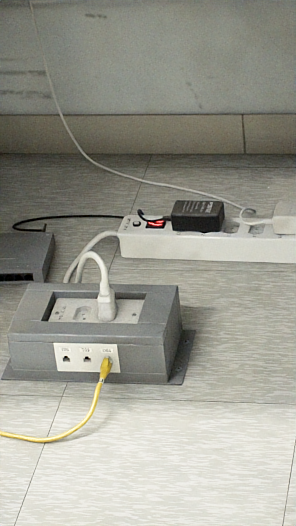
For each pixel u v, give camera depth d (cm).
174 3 232.7
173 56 237.6
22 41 240.8
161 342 190.4
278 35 232.6
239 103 240.0
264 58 235.1
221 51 235.7
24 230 228.0
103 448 184.4
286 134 240.6
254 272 214.3
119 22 236.0
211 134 242.9
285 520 170.7
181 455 181.9
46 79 243.7
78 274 202.8
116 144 247.0
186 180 238.5
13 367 196.7
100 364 193.9
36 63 242.4
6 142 250.4
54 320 197.5
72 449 184.8
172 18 234.1
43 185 241.5
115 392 193.7
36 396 194.5
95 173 243.2
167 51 237.3
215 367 196.2
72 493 178.0
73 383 196.1
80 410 191.2
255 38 233.5
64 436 185.8
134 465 181.2
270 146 242.3
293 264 215.1
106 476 180.0
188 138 244.1
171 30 235.2
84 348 192.9
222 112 241.4
